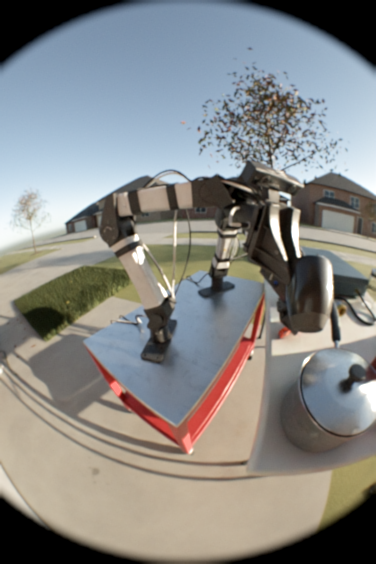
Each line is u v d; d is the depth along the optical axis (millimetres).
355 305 433
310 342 340
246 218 268
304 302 177
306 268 188
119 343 505
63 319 1481
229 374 787
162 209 346
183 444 361
